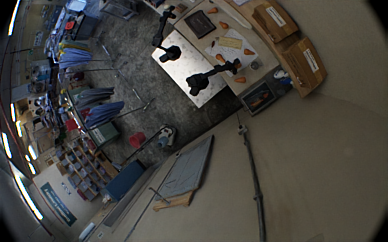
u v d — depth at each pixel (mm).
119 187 2320
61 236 897
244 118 1474
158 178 1795
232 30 993
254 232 322
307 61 422
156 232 653
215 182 822
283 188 404
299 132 578
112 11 1877
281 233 241
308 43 379
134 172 2898
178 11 999
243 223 397
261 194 452
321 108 522
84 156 3031
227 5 786
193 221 593
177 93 2304
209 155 1303
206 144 1495
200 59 1333
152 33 1969
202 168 1032
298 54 428
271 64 1017
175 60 1405
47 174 1731
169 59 1408
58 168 2025
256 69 1032
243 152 899
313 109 589
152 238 604
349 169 176
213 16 975
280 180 452
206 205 663
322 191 237
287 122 750
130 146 3170
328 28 202
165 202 924
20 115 2691
